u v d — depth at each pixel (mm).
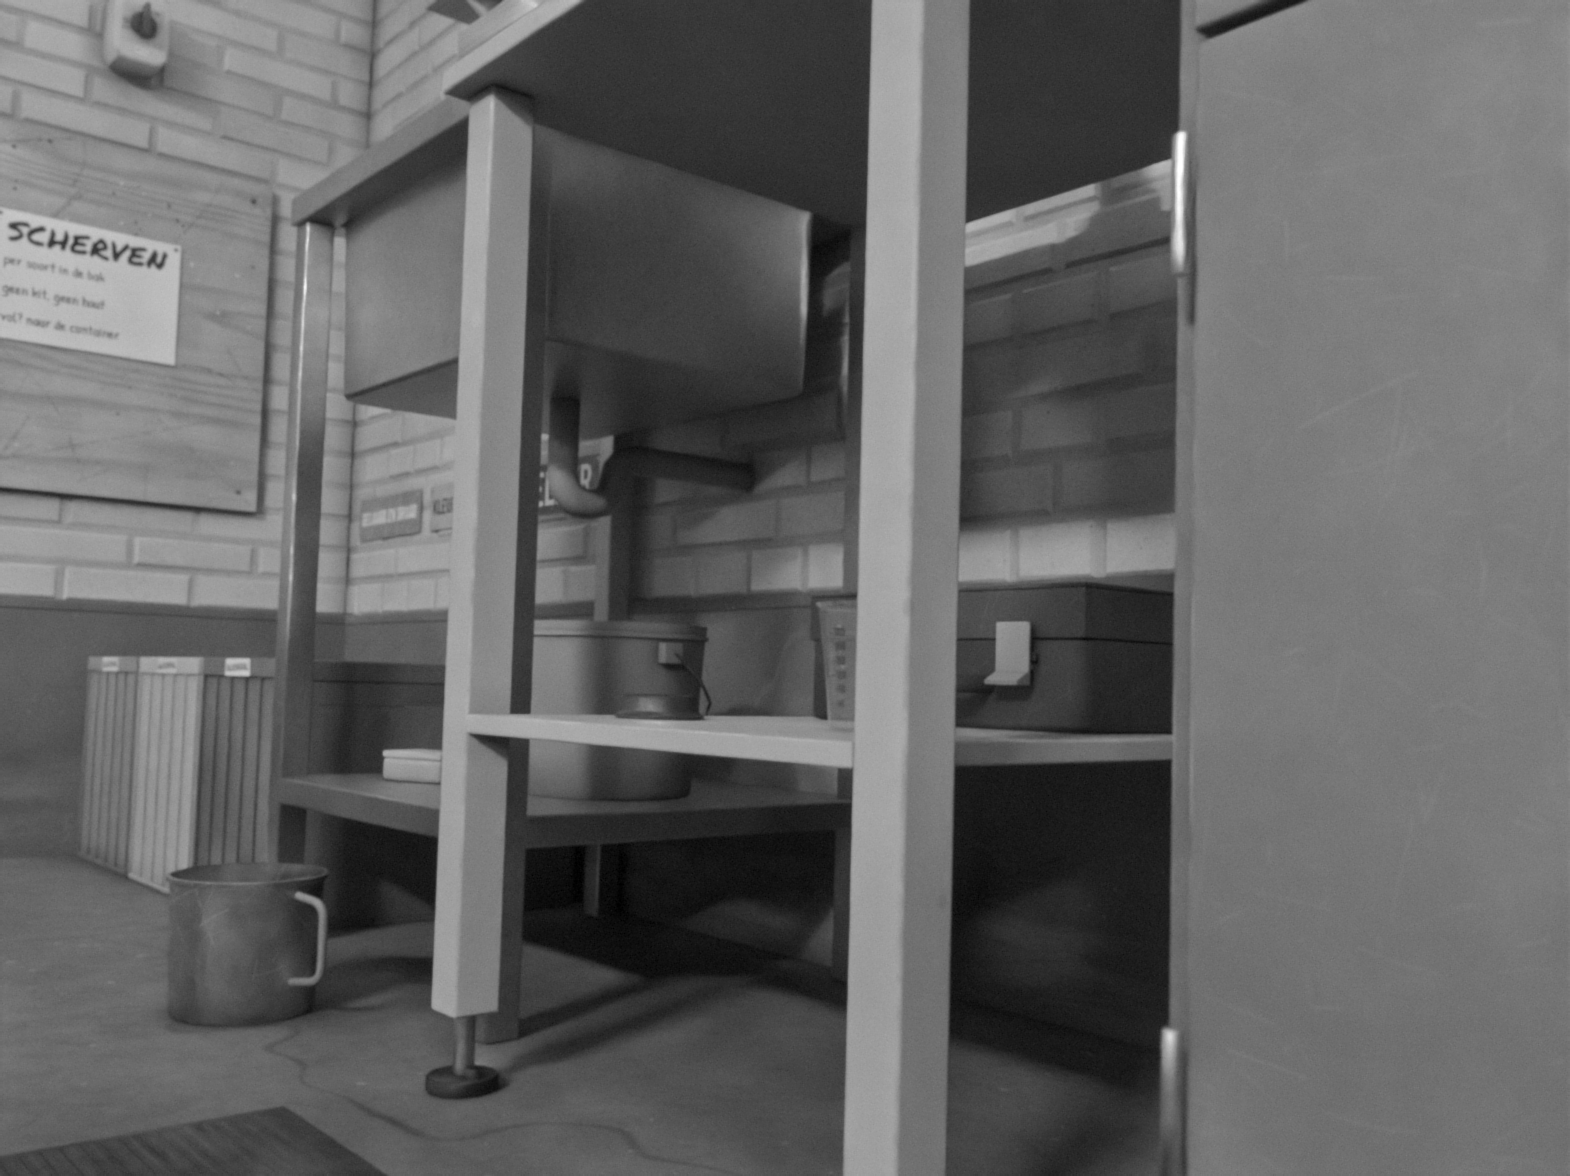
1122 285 1355
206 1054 1170
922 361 735
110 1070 1116
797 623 1693
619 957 1628
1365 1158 501
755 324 1500
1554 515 466
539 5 1021
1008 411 1460
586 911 1919
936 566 737
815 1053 1227
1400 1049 494
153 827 2055
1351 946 510
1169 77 1069
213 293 2559
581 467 2089
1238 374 560
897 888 716
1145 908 1292
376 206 1602
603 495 1625
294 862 1632
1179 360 605
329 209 1623
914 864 720
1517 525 474
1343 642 519
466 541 1099
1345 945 512
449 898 1085
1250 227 560
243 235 2598
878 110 763
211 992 1262
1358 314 523
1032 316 1439
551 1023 1308
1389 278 514
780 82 1097
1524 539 472
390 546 2599
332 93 2739
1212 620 562
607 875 1913
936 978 729
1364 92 526
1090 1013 1331
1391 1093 496
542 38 1033
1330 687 522
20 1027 1240
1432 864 489
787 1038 1276
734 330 1481
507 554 1109
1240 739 549
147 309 2480
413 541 2526
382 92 2754
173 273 2511
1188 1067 559
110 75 2474
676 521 1905
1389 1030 497
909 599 724
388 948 1643
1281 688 537
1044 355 1425
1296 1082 523
